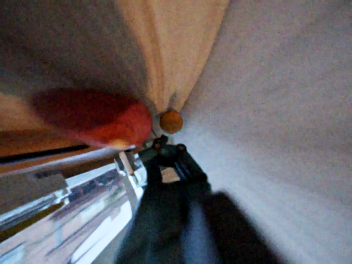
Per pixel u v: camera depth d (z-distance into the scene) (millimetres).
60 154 94
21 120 87
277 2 55
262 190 102
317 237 91
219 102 108
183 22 57
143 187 161
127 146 59
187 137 313
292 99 55
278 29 54
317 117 54
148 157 80
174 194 53
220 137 142
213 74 91
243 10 63
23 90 68
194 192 57
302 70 51
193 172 81
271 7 56
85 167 247
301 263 122
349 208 68
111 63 57
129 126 57
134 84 73
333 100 50
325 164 61
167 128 182
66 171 227
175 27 56
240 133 97
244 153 101
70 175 227
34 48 54
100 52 54
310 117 54
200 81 118
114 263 52
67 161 187
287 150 66
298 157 65
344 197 66
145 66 63
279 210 101
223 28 72
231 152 128
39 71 60
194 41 66
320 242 92
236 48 67
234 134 108
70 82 64
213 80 95
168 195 52
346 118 51
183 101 184
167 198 51
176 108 207
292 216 95
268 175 86
